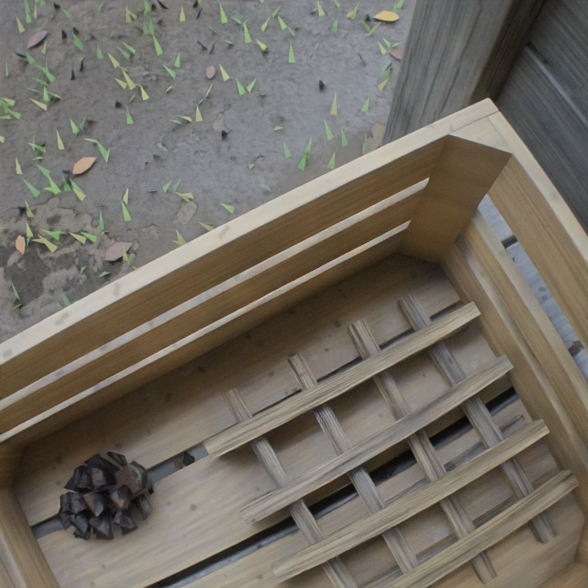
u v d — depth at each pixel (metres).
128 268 0.589
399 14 0.675
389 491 0.430
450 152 0.316
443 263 0.468
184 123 0.634
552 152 0.388
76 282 0.585
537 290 0.483
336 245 0.380
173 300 0.317
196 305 0.347
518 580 0.408
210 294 0.348
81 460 0.439
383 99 0.639
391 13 0.669
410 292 0.440
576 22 0.296
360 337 0.431
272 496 0.385
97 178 0.618
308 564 0.372
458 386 0.404
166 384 0.455
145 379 0.441
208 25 0.673
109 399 0.440
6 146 0.633
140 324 0.324
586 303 0.296
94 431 0.445
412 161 0.310
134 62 0.660
